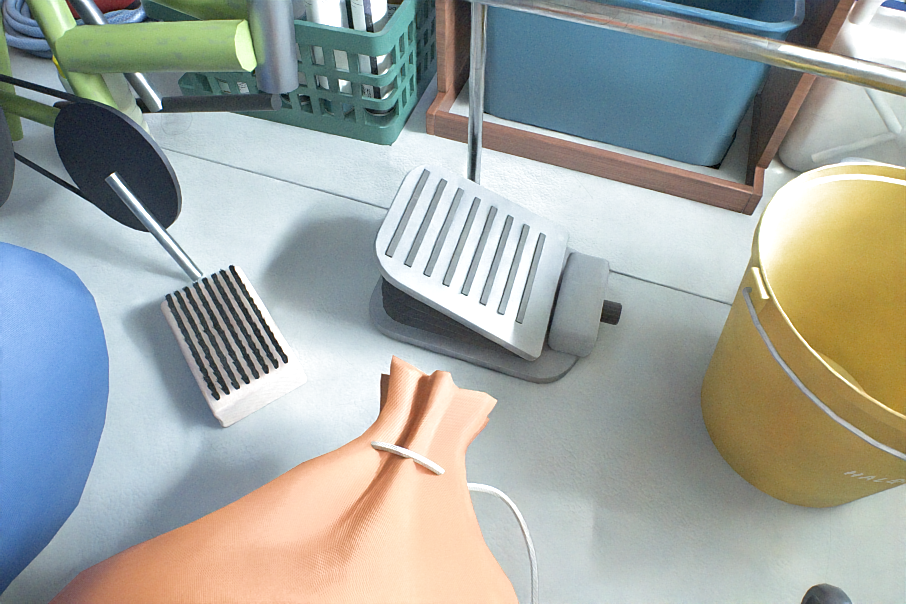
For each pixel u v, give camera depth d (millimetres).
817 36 680
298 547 368
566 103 875
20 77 1023
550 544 581
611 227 814
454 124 889
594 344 710
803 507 598
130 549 356
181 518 594
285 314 734
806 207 555
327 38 781
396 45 806
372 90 904
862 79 514
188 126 938
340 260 782
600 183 863
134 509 598
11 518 464
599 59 798
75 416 526
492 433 647
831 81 758
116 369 690
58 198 850
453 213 681
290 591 317
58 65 685
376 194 850
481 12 601
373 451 453
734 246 796
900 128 764
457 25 871
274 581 324
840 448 465
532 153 879
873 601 545
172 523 591
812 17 727
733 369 549
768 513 595
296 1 835
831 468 496
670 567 567
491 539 584
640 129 865
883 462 452
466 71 980
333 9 809
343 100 861
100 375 558
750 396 527
